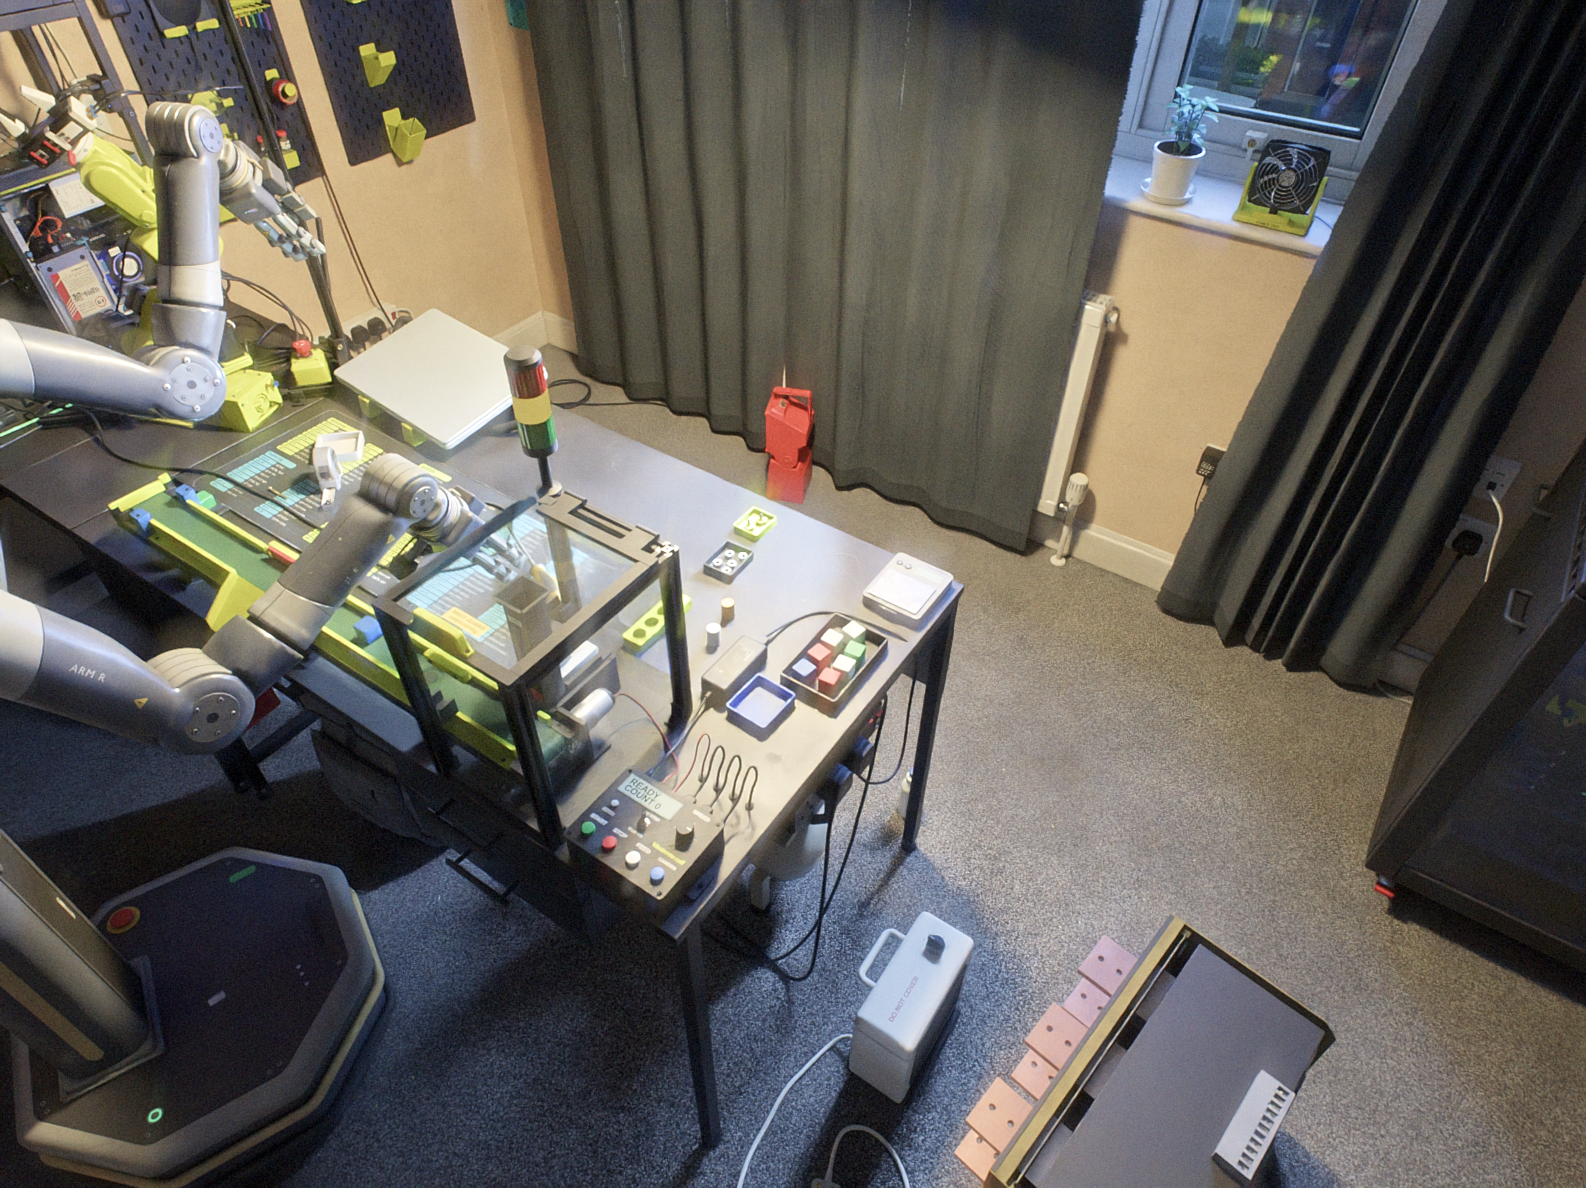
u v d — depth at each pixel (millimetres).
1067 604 2623
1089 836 2114
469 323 3245
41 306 2011
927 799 2175
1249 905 2006
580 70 2650
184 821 2117
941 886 2024
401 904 1983
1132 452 2488
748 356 2847
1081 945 1938
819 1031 1812
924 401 2645
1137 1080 1436
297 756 2240
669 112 2565
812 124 2332
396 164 2808
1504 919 1840
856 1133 1691
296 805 2147
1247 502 2279
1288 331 2007
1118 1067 1449
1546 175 1624
